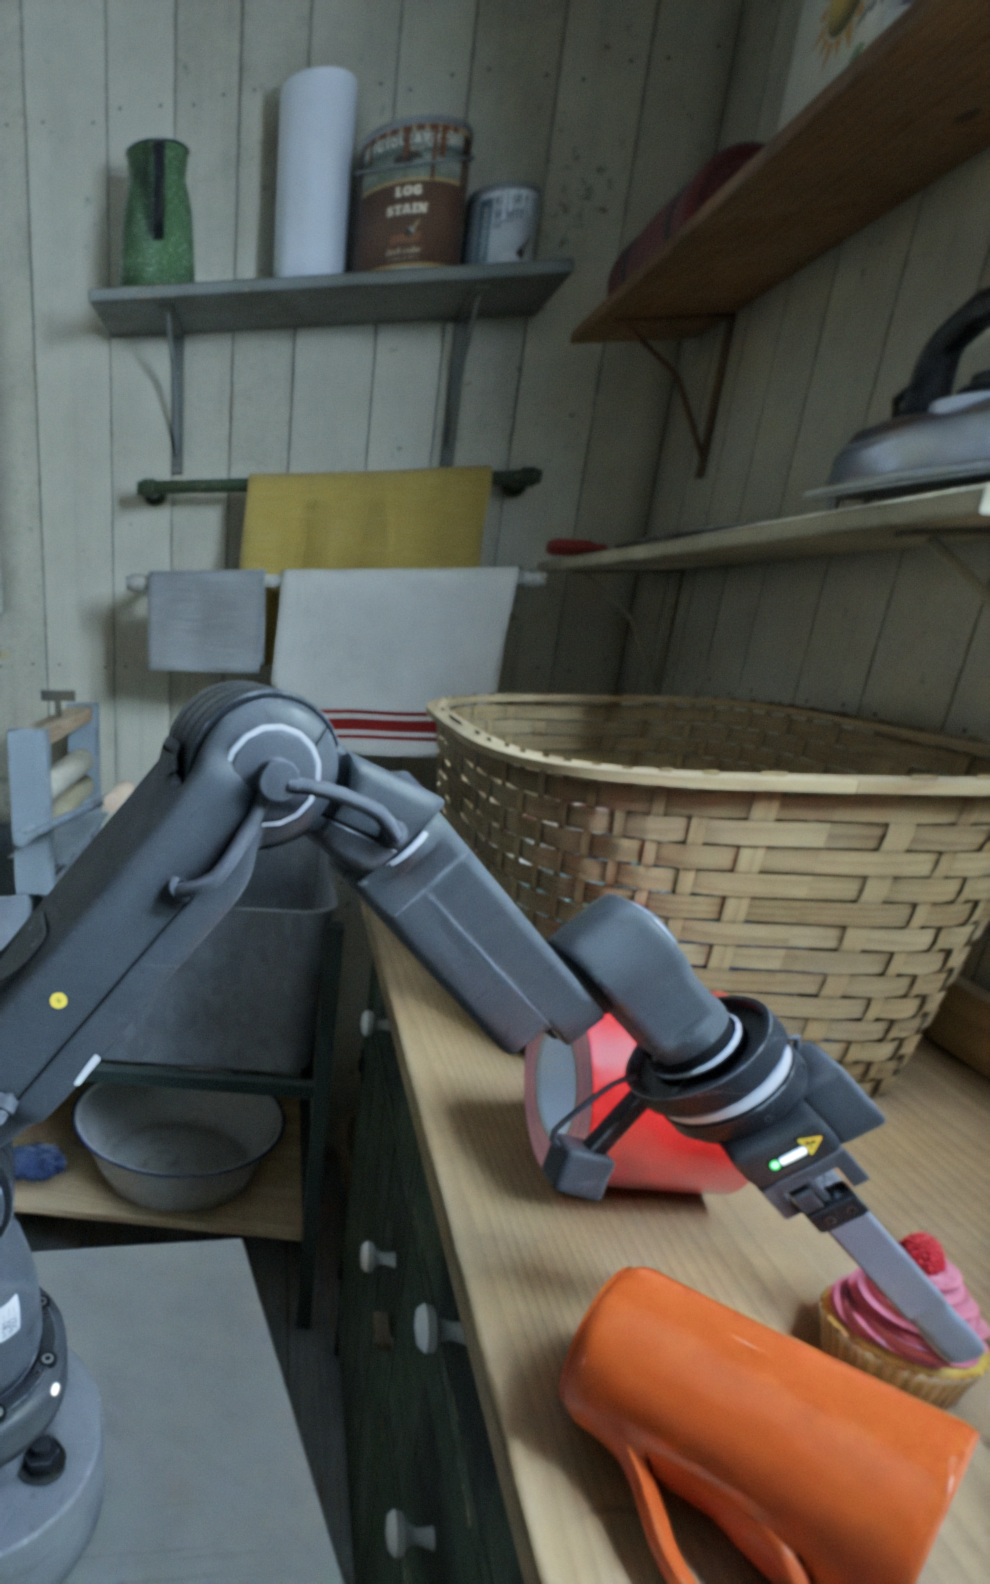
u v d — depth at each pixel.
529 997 0.393
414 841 0.353
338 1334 1.467
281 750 0.319
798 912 0.616
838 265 1.019
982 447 0.625
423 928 0.373
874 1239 0.387
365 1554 1.022
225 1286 0.606
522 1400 0.434
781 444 1.119
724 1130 0.398
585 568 1.312
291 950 1.343
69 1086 0.354
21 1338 0.403
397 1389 0.864
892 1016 0.646
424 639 1.443
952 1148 0.632
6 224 1.525
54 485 1.661
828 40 0.897
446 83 1.366
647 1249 0.535
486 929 0.377
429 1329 0.587
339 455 1.568
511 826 0.715
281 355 1.528
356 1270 1.264
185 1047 1.446
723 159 1.061
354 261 1.377
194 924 0.337
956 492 0.565
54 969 0.335
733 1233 0.548
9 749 1.314
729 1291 0.502
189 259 1.395
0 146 1.487
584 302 1.435
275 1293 1.664
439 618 1.430
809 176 0.853
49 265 1.537
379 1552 0.921
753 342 1.202
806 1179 0.386
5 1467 0.418
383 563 1.507
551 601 1.596
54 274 1.540
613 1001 0.393
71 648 1.763
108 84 1.434
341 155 1.336
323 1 1.356
